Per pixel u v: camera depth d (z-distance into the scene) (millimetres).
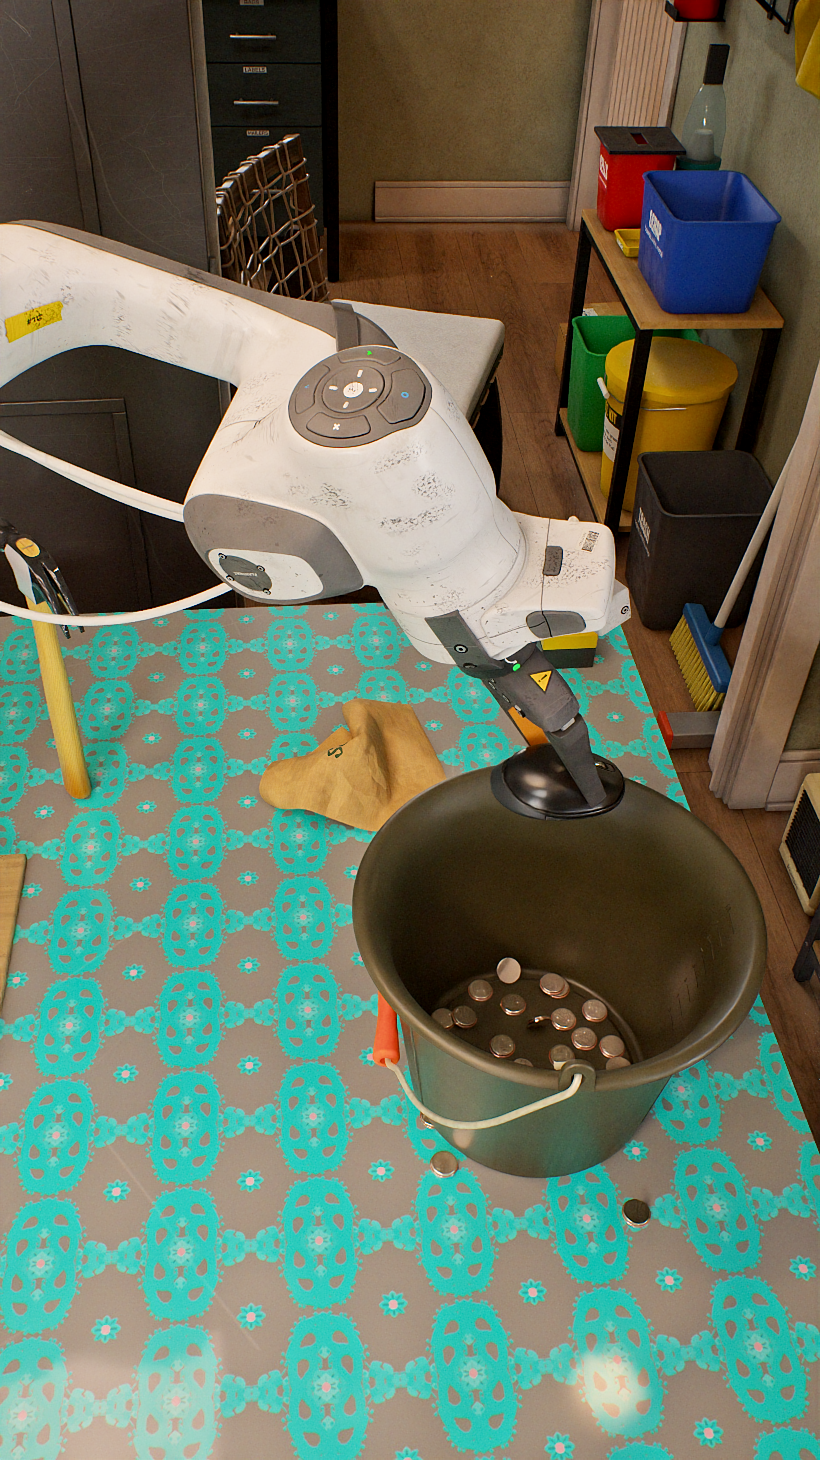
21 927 1210
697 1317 948
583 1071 822
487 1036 1124
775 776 2312
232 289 698
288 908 1236
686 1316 948
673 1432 887
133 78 1368
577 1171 1025
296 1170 1029
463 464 607
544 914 1140
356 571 653
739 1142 1058
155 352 722
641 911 1080
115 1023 1131
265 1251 977
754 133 2781
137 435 1665
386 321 2841
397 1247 982
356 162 4477
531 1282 964
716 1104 1085
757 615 2167
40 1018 1133
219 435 674
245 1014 1142
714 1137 1061
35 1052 1106
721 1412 898
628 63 4036
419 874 1040
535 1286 962
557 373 3698
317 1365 914
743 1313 951
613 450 2914
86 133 1396
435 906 1084
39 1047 1110
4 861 1258
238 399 685
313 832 1314
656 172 2654
